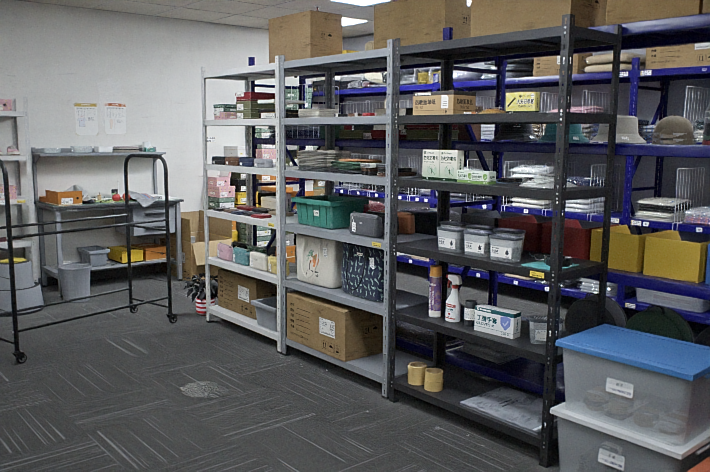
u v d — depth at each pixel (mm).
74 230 4512
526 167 5931
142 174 6981
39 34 6202
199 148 7352
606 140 3309
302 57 4940
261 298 4917
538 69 5852
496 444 3232
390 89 3534
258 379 4067
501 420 3204
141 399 3742
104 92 6639
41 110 6291
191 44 7153
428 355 4080
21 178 6250
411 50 3399
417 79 6977
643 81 5487
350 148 8474
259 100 4533
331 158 4144
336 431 3362
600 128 3382
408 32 4046
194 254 6620
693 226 4835
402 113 4566
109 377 4074
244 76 5241
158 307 5728
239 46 7513
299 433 3336
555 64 5719
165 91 7033
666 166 5510
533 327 3107
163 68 6990
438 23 3857
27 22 6125
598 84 5896
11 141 6159
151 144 7005
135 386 3934
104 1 6102
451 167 3371
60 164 6456
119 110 6752
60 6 6287
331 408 3645
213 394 3825
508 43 3247
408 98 7642
